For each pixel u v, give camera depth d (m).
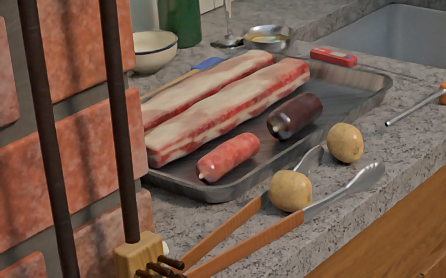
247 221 1.045
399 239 1.193
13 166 0.534
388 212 1.151
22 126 0.539
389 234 1.167
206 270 0.929
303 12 1.740
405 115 1.226
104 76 0.573
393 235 1.177
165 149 1.157
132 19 1.633
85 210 0.594
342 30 1.770
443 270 1.332
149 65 1.463
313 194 1.091
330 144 1.148
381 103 1.322
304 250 0.992
